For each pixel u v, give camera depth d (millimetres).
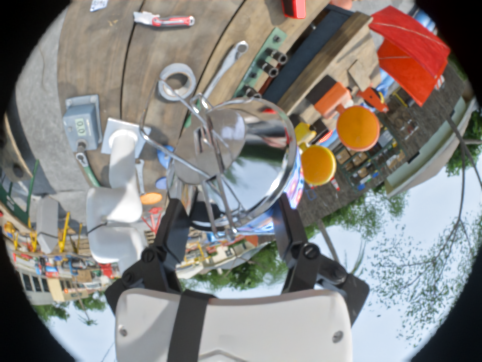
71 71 135
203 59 353
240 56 362
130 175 372
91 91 235
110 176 338
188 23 222
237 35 313
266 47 374
